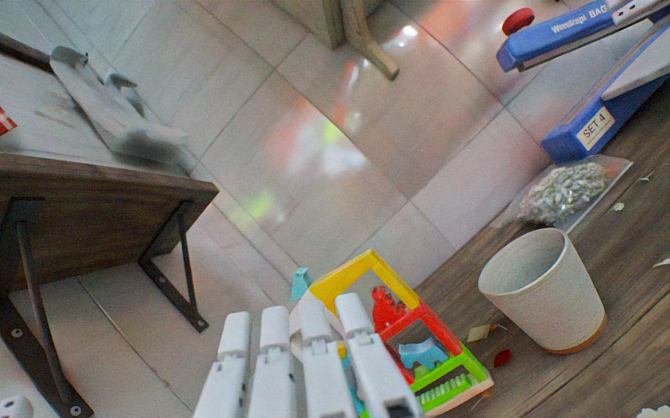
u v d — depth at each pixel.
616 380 0.146
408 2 0.529
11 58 0.393
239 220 0.670
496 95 0.528
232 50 0.611
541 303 0.183
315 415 0.077
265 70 0.606
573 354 0.192
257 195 0.652
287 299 0.599
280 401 0.084
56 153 0.346
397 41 0.547
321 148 0.610
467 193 0.570
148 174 0.250
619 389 0.140
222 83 0.628
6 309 0.172
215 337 0.352
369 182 0.603
